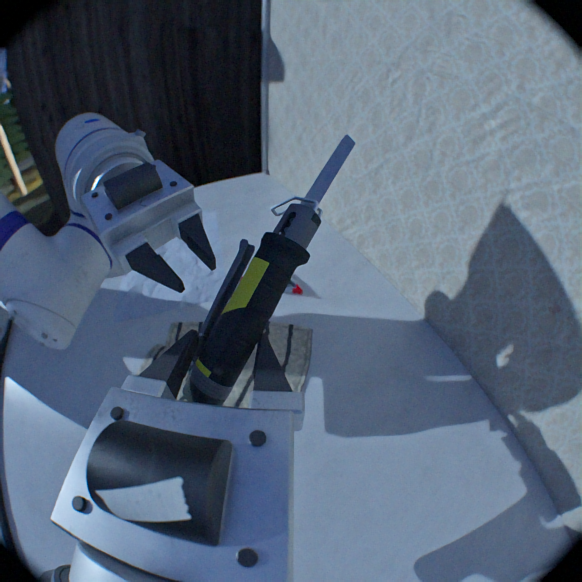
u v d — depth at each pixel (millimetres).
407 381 405
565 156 132
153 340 438
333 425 354
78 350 399
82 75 726
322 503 269
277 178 930
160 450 51
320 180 152
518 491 218
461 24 138
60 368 362
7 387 289
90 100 900
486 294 338
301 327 474
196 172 1812
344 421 359
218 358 129
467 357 411
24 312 140
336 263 609
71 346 402
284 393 102
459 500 243
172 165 1649
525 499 199
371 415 365
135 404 77
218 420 76
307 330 470
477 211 305
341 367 425
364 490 280
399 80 304
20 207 3165
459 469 282
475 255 338
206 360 131
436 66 228
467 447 307
